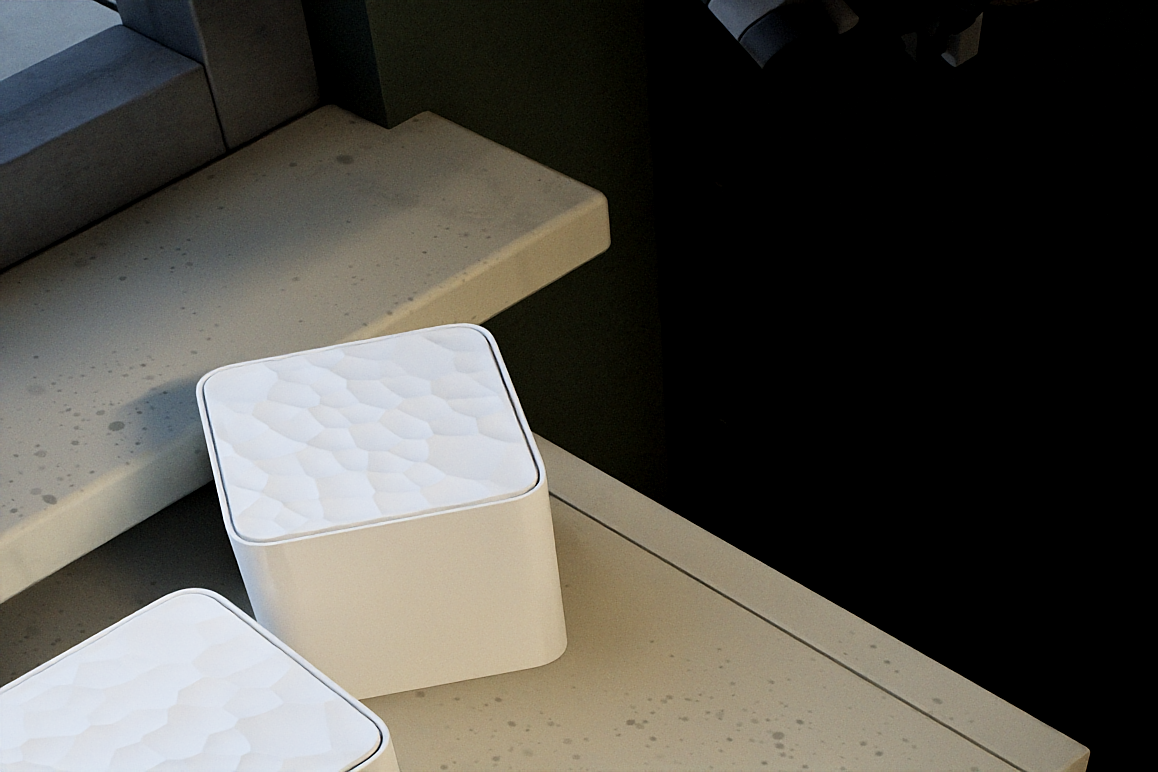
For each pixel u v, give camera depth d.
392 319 0.703
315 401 0.636
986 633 0.938
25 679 0.574
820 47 0.385
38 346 0.716
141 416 0.684
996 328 0.794
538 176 0.744
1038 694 0.940
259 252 0.735
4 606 0.716
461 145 0.763
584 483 0.718
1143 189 0.693
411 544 0.605
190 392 0.688
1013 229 0.751
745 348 0.928
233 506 0.609
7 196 0.731
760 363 0.927
